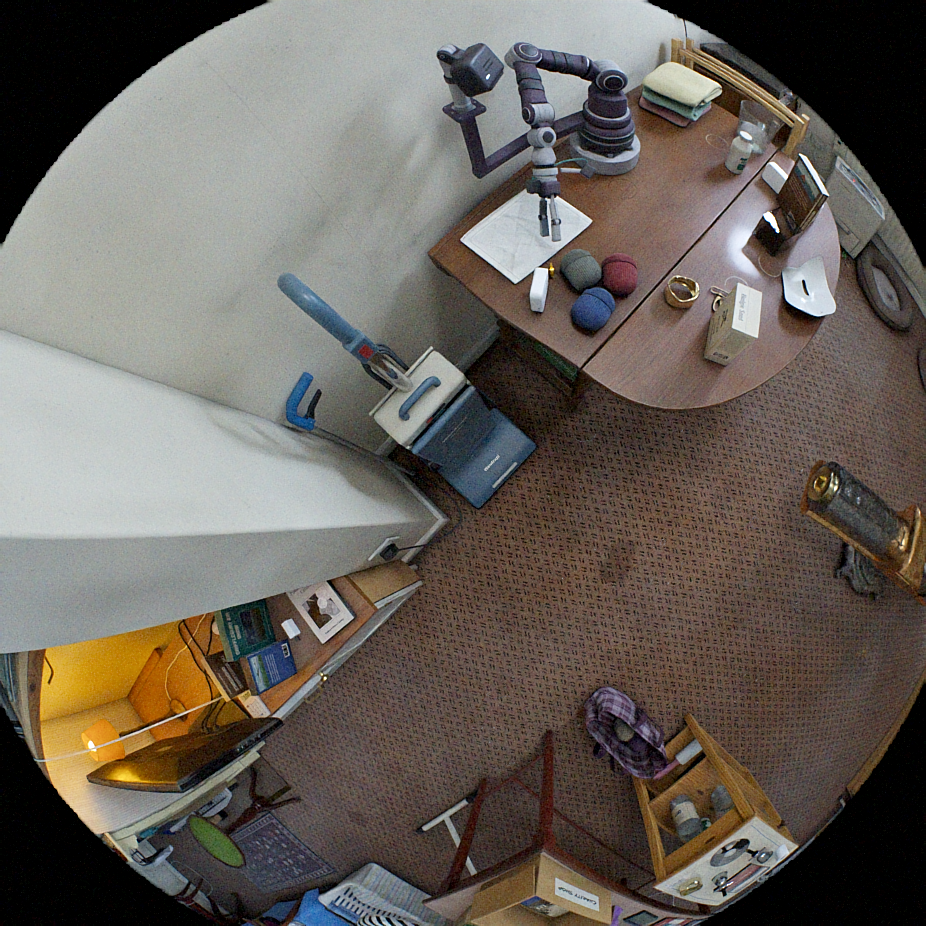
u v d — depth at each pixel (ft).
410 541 4.562
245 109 1.202
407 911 3.932
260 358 2.541
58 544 0.824
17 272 0.825
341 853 5.012
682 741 4.009
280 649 3.403
